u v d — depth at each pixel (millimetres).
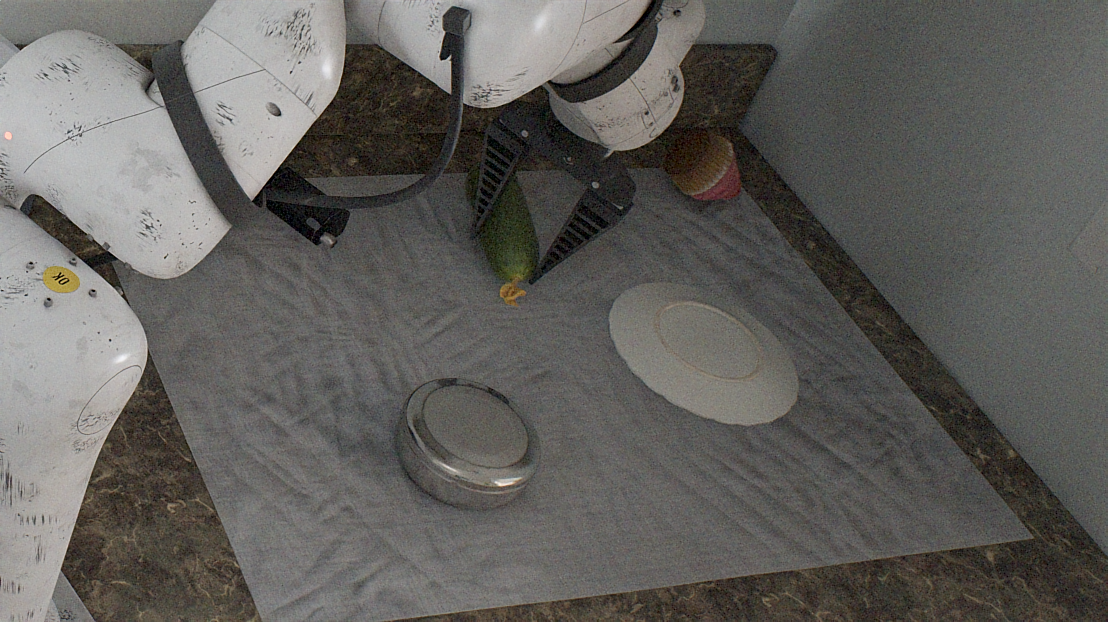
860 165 1716
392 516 1331
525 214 1587
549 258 1536
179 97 964
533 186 1704
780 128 1816
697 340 1548
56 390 946
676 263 1655
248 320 1469
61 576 1210
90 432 981
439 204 1650
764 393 1520
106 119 974
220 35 970
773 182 1799
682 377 1512
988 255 1578
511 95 998
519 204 1595
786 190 1793
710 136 1709
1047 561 1445
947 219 1620
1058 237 1510
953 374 1616
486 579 1302
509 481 1319
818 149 1768
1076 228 1494
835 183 1747
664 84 1244
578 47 1025
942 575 1407
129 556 1251
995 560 1433
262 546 1282
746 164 1815
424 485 1339
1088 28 1480
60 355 946
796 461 1475
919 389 1586
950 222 1616
